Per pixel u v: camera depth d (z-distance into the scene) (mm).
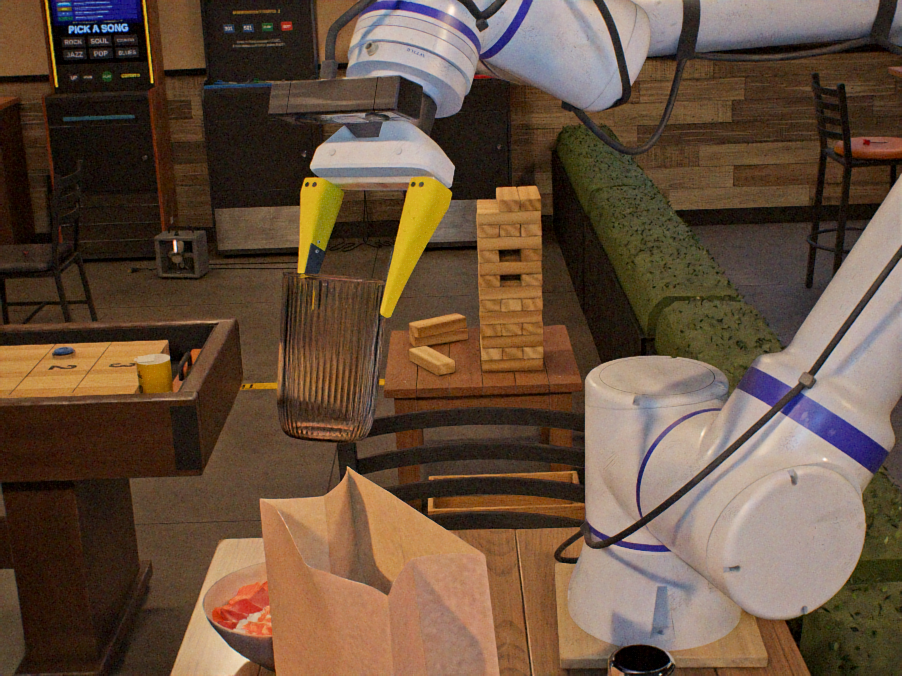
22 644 3594
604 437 1434
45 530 3251
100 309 6772
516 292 4184
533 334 4229
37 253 5996
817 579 1262
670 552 1442
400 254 972
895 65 7802
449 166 999
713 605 1465
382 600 949
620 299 4843
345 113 966
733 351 3721
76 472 3118
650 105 7868
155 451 3103
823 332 1275
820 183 6501
